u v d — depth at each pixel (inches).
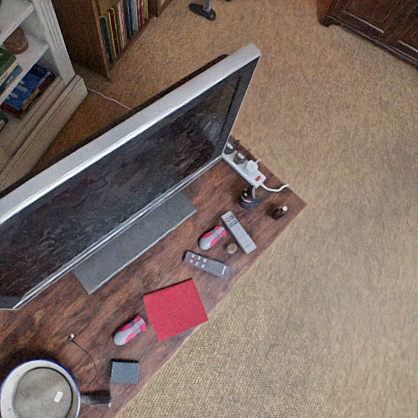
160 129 28.10
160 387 57.72
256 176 51.34
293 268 67.41
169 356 43.03
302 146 76.46
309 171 74.72
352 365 63.15
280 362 61.64
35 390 37.07
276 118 77.82
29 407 36.69
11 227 24.10
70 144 68.98
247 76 31.59
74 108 70.75
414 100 85.87
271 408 59.00
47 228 28.57
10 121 58.32
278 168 73.92
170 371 58.71
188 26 82.59
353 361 63.40
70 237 34.08
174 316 44.51
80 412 39.64
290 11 89.21
